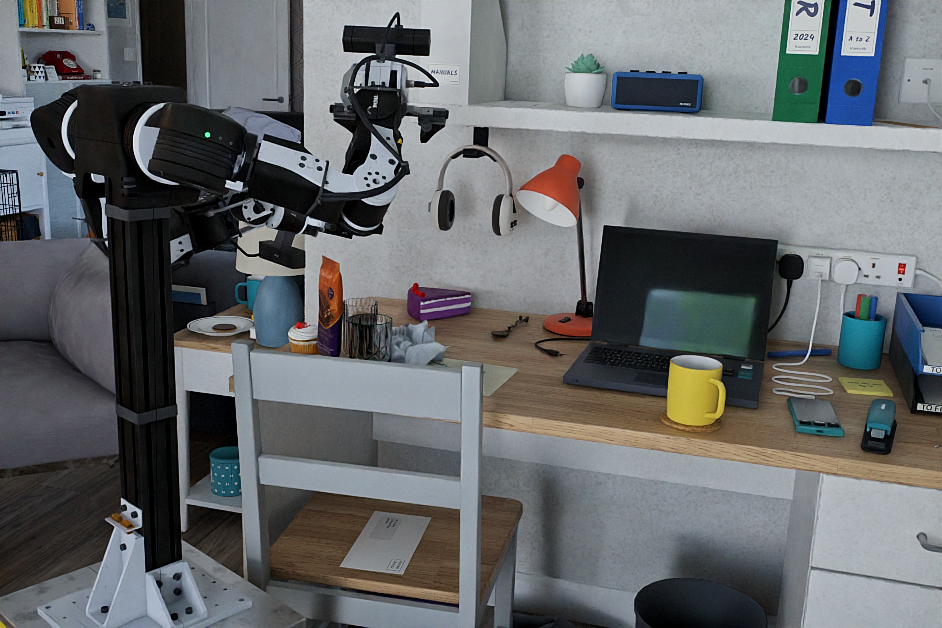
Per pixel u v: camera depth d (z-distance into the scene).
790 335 2.128
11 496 2.948
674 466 2.181
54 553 2.632
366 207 1.280
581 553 2.376
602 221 2.185
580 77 1.971
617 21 2.083
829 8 1.700
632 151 2.134
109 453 2.508
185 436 2.710
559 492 2.357
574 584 2.391
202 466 3.204
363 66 1.414
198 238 1.644
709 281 1.923
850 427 1.617
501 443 2.282
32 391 2.449
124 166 1.285
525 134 2.189
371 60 1.384
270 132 6.032
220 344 2.598
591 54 1.997
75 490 3.002
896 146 1.740
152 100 1.313
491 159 2.030
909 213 2.009
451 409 1.494
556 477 2.351
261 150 1.246
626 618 2.365
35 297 2.833
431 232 2.300
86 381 2.550
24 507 2.882
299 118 6.325
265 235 2.471
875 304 1.925
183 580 1.508
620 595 2.360
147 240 1.368
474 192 2.251
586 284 2.227
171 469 1.468
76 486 3.029
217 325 2.723
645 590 2.020
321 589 1.675
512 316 2.223
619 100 1.934
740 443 1.532
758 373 1.826
